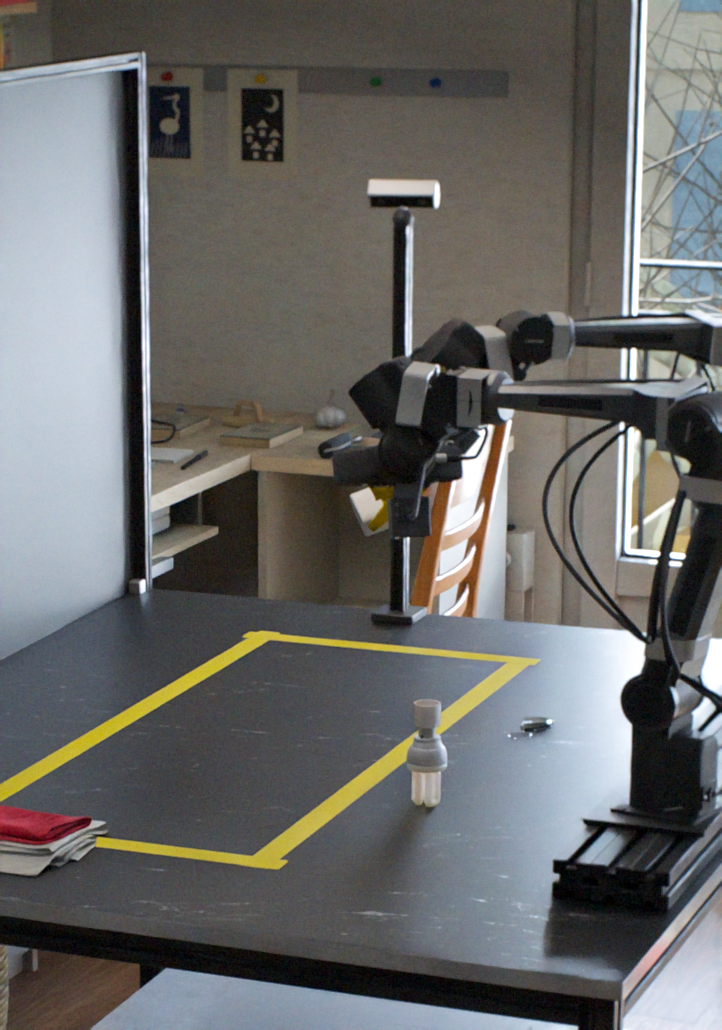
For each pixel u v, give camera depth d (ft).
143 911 9.830
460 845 10.455
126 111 13.533
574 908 9.817
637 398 9.908
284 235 19.446
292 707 12.177
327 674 12.664
